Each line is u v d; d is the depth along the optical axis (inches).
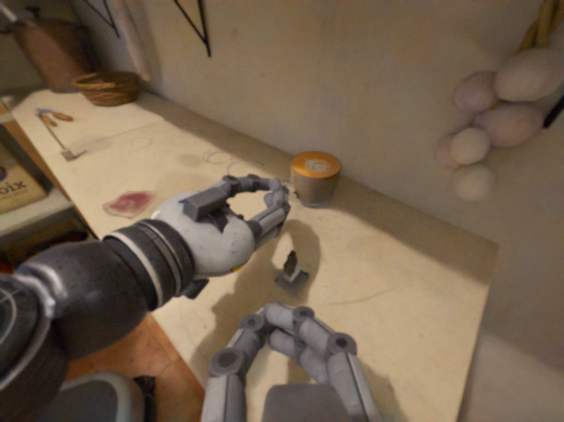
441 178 14.10
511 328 16.08
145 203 16.31
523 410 19.08
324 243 13.67
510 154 11.41
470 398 22.70
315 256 12.98
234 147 22.46
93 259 4.58
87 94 29.11
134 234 5.48
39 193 37.85
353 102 15.31
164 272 5.46
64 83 34.00
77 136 24.27
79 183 18.11
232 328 10.15
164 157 21.06
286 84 18.13
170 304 10.95
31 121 27.23
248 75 20.31
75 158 20.71
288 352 6.46
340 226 14.69
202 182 18.20
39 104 31.58
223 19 18.98
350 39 13.51
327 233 14.25
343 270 12.31
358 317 10.50
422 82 12.28
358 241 13.78
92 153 21.61
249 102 22.01
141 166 19.93
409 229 14.49
